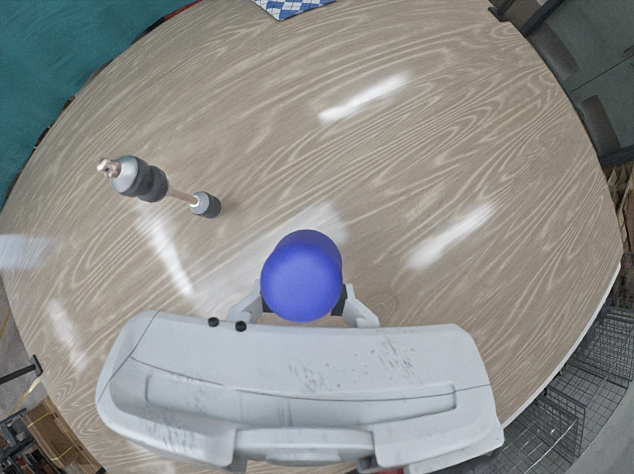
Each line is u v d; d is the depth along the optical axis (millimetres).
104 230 356
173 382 84
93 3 189
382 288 377
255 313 150
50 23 144
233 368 95
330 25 388
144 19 340
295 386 93
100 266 354
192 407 77
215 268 366
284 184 375
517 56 413
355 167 381
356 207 379
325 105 381
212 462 57
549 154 405
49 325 337
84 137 356
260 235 371
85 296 349
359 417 84
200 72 373
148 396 75
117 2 239
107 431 336
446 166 388
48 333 336
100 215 356
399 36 394
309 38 385
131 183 145
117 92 363
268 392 90
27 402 1023
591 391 744
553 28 1048
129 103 364
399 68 391
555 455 606
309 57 383
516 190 396
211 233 367
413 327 128
